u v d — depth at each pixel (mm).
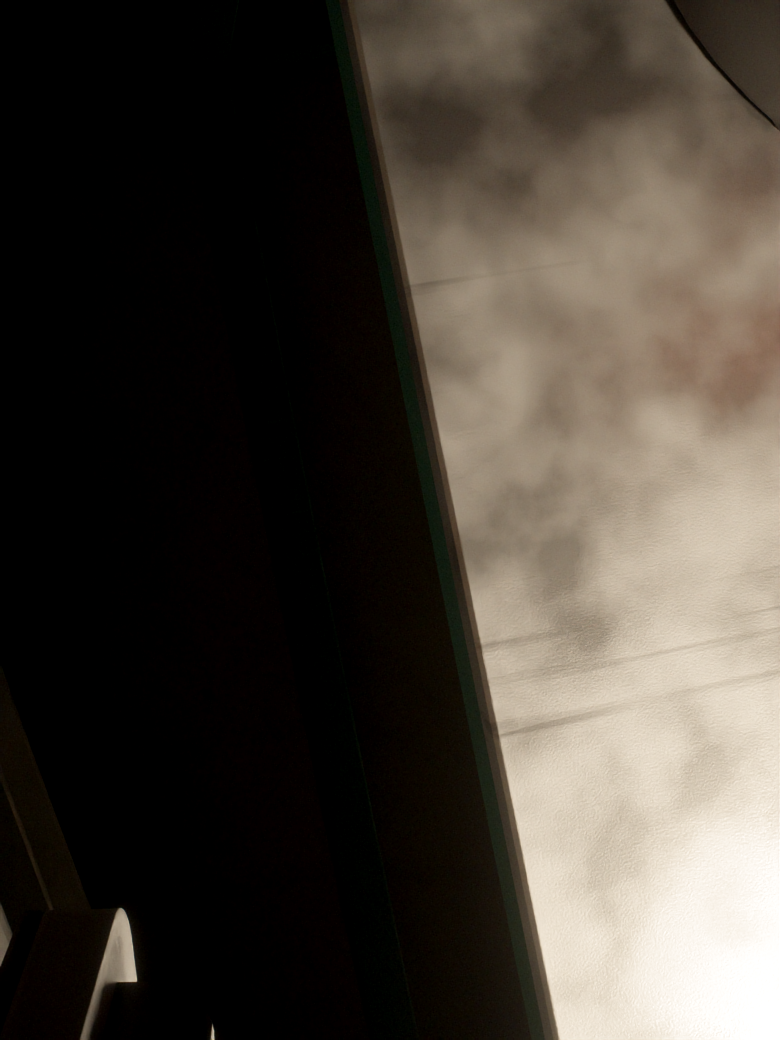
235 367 1175
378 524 1303
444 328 476
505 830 482
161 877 1254
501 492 477
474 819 1304
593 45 490
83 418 1264
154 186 1285
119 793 1252
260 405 1154
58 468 1258
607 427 484
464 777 1304
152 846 1255
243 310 1156
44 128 1271
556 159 486
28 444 1255
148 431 1273
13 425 1253
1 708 998
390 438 1309
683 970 479
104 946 106
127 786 1254
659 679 483
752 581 490
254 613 1280
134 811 1254
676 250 491
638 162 491
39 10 1275
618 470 484
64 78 1276
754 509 491
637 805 479
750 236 496
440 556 512
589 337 485
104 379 1269
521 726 474
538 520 478
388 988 1147
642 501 485
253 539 1284
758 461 492
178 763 1262
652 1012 476
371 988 1145
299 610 1151
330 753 1149
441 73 481
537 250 483
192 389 1281
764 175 498
